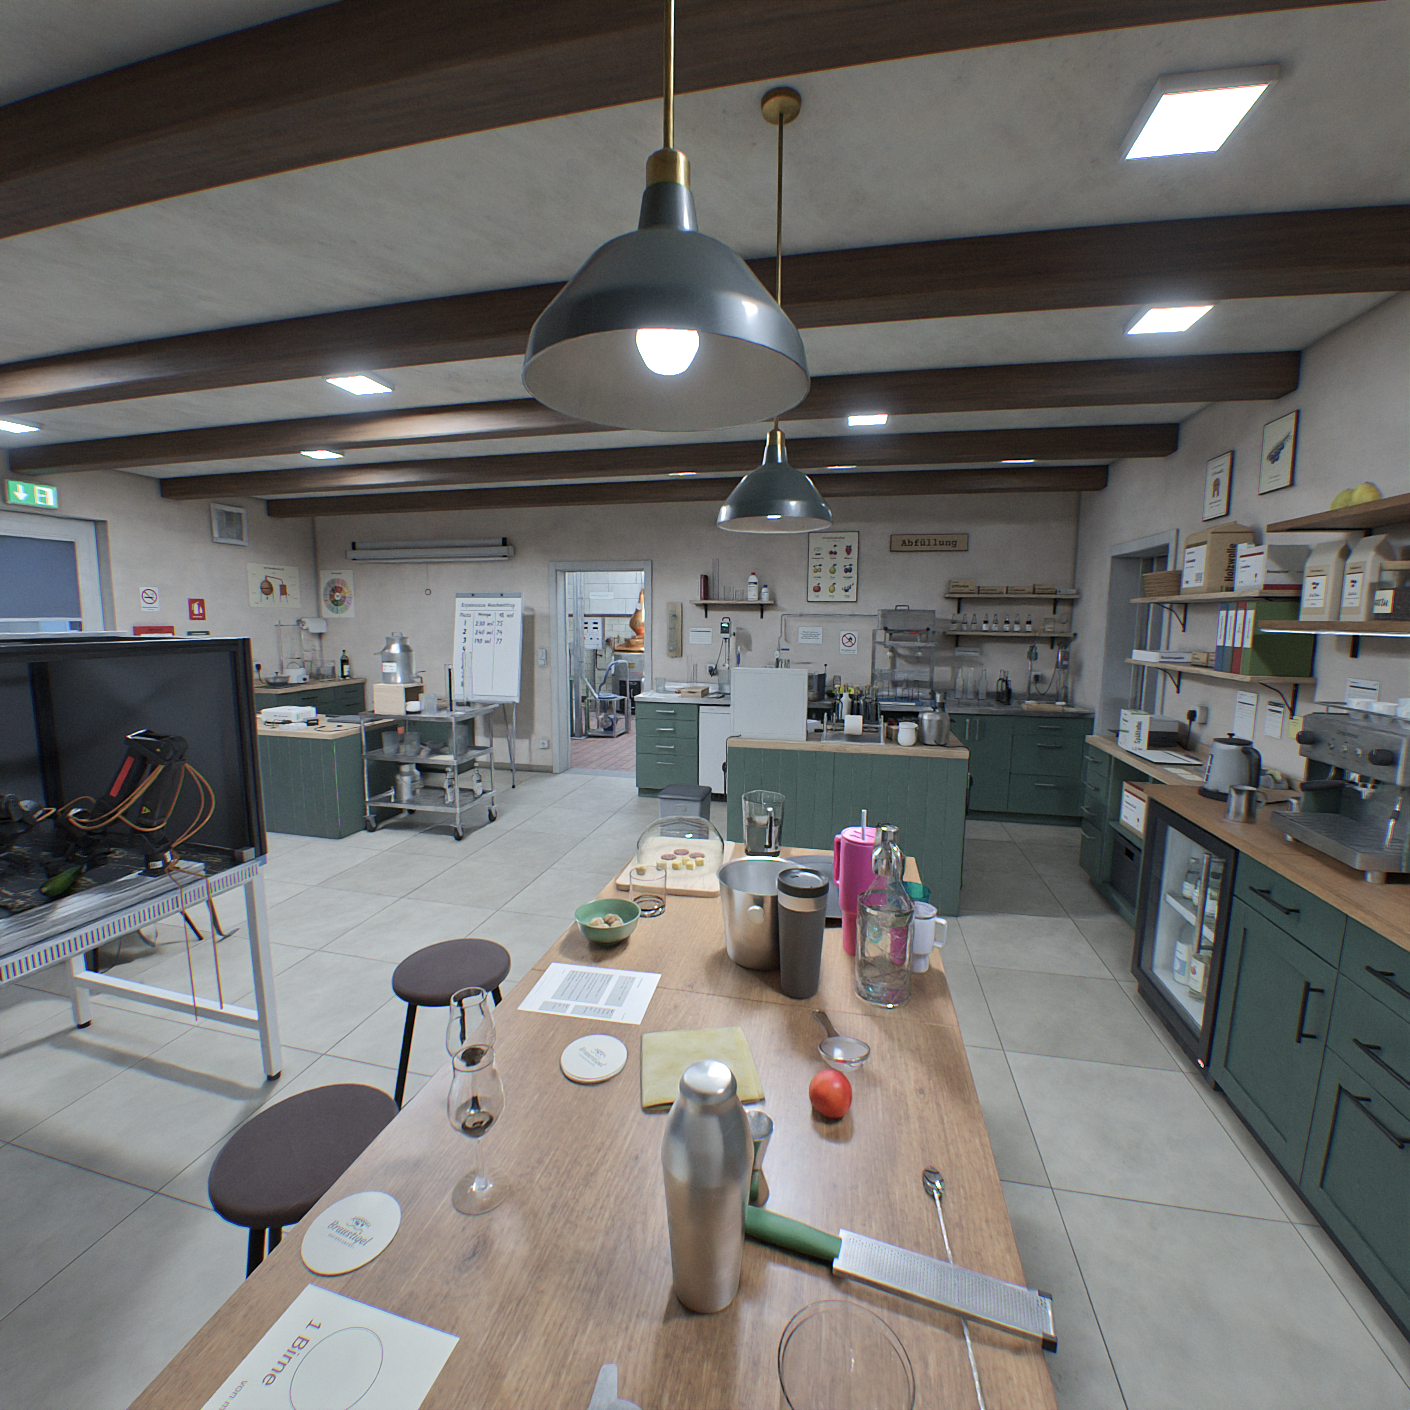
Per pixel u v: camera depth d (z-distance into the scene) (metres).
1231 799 2.055
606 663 11.553
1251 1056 1.830
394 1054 2.255
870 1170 0.738
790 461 4.035
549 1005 1.057
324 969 2.795
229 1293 1.412
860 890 1.185
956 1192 0.707
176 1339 1.308
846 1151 0.765
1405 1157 1.289
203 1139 1.849
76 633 1.947
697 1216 0.554
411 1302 0.582
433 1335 0.553
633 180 1.624
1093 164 1.526
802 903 1.048
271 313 2.335
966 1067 0.913
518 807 5.255
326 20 1.124
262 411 3.476
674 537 5.885
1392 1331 1.317
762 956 1.160
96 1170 1.721
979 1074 2.179
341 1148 1.075
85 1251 1.490
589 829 4.728
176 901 1.742
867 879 1.180
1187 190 1.605
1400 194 1.566
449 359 2.397
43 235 1.798
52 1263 1.452
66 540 4.620
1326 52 1.173
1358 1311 1.364
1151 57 1.213
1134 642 4.453
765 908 1.135
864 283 1.928
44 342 2.527
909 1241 0.649
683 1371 0.530
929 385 2.869
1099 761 3.536
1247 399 2.705
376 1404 0.499
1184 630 3.431
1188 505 3.426
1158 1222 1.611
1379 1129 1.362
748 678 3.509
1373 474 2.162
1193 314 2.212
